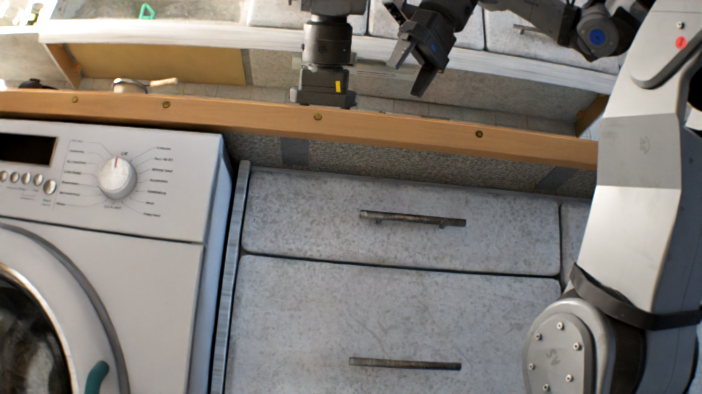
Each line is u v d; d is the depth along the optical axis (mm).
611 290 462
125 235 660
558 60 1334
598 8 857
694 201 434
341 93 986
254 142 784
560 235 848
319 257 806
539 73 1318
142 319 623
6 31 1292
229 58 1440
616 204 491
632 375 410
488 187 875
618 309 431
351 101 996
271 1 1332
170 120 720
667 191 436
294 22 1312
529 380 488
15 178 665
